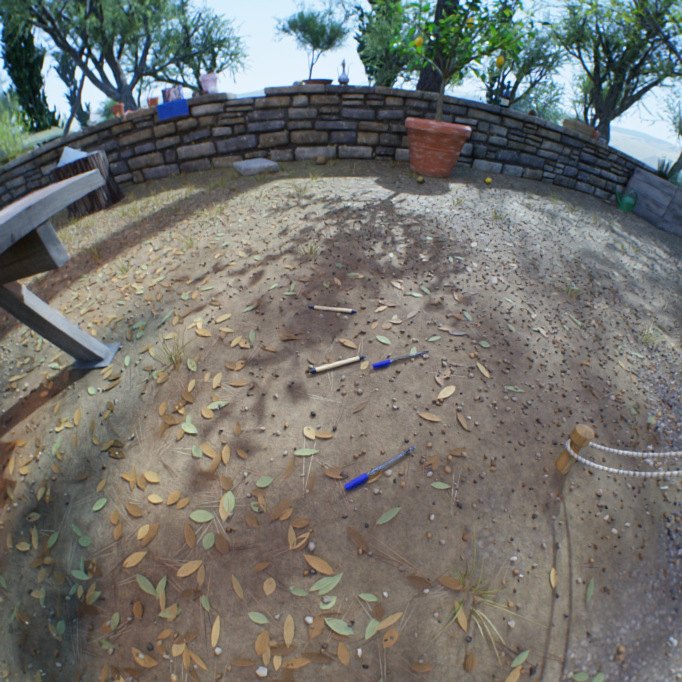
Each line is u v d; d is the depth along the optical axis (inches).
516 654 9.51
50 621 8.67
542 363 24.58
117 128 68.94
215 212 50.11
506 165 96.53
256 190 63.07
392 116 82.05
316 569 13.73
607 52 104.78
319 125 82.62
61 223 62.05
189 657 9.55
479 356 25.16
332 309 29.41
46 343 26.02
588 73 125.74
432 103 78.44
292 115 79.32
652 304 34.78
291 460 18.54
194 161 86.36
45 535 12.50
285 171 78.57
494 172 98.46
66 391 21.49
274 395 22.06
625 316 31.36
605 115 138.58
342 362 24.27
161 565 13.09
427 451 19.05
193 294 31.67
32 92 304.17
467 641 10.50
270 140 84.67
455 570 12.28
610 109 131.39
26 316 18.24
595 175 96.69
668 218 80.45
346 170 78.77
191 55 146.06
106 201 65.89
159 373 23.35
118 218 56.59
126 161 79.91
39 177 70.95
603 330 28.57
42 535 12.44
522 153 92.27
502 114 79.59
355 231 43.86
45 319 19.05
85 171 56.26
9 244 9.94
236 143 83.82
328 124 82.71
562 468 17.13
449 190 67.37
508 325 28.61
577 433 15.72
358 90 73.74
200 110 71.97
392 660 10.20
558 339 27.27
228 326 27.93
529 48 191.18
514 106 923.77
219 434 19.71
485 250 41.17
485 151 91.76
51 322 19.54
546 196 79.35
